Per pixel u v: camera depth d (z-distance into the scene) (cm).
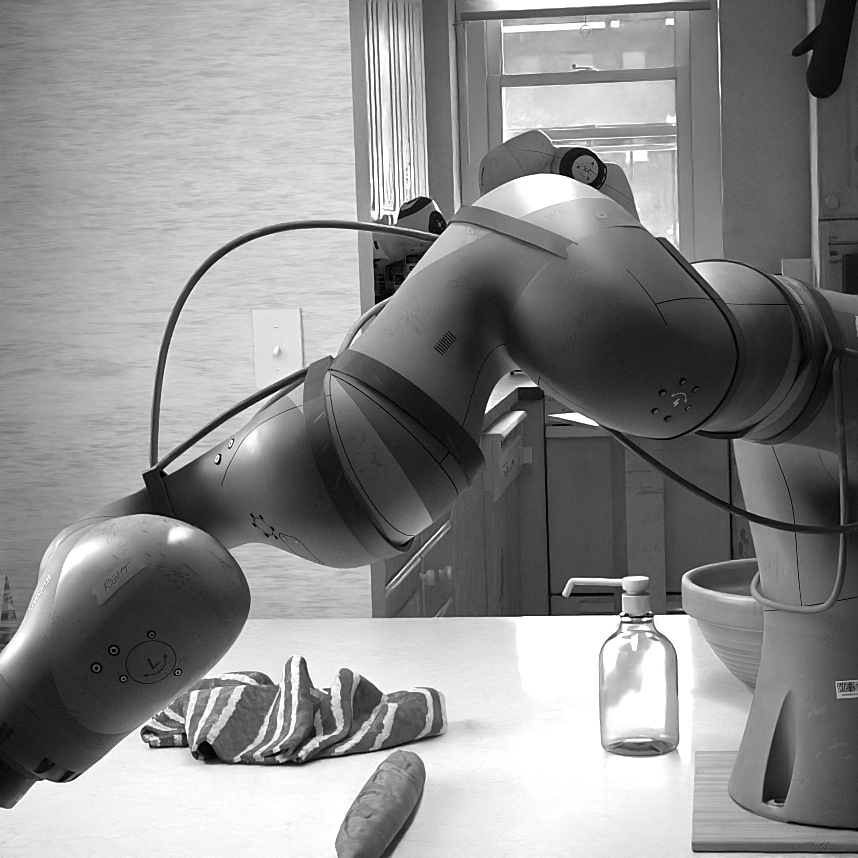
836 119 570.2
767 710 184.1
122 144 296.0
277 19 291.2
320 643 270.0
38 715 143.8
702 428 165.0
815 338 165.4
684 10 645.6
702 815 182.9
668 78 653.5
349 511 144.0
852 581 179.7
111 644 142.3
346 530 145.1
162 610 142.1
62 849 182.7
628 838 180.1
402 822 181.9
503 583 536.2
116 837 185.8
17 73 297.1
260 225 294.4
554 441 586.3
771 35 630.0
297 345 294.9
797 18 628.5
